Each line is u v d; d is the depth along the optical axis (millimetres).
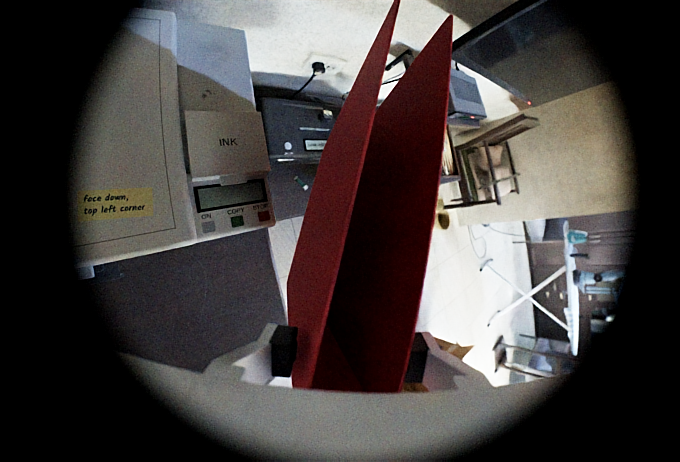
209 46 303
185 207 246
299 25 491
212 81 301
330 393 58
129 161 216
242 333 387
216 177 278
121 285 292
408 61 620
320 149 680
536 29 311
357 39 586
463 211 2226
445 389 80
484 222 2069
